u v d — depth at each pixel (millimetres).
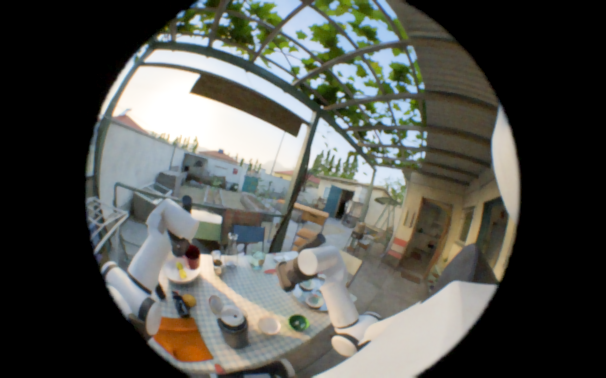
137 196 833
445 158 1212
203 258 587
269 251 1634
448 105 436
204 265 536
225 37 394
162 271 251
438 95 429
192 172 4587
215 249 1416
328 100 1503
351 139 2178
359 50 485
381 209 5899
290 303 514
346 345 110
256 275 670
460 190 1395
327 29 420
